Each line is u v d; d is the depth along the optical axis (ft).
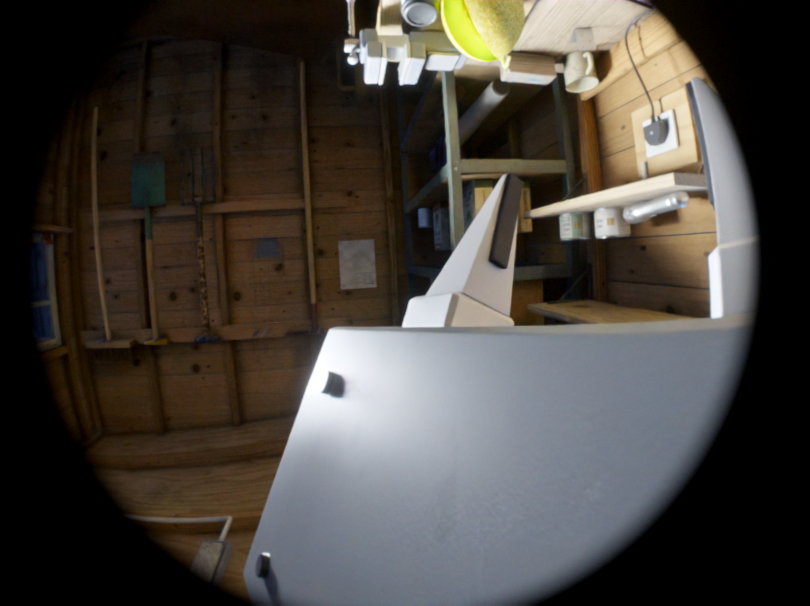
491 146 5.349
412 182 5.921
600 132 2.908
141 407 5.369
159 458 4.196
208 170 5.463
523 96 3.714
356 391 0.216
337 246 5.773
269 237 5.622
